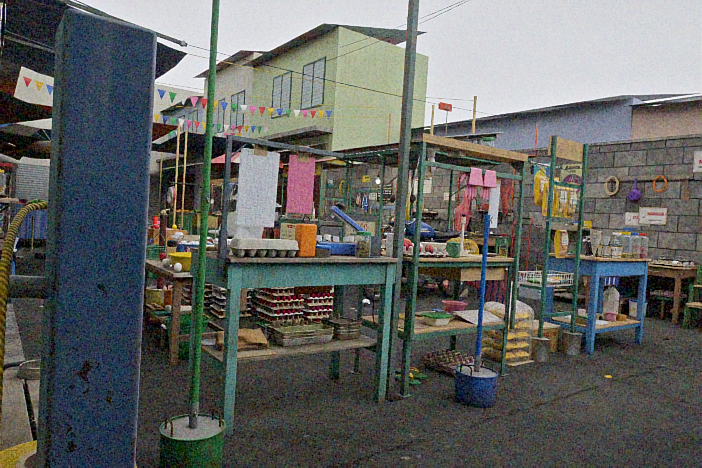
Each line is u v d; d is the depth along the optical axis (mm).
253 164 2114
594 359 3685
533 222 7391
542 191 3782
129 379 152
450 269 2973
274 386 2685
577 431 2332
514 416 2469
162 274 3155
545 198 3606
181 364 2963
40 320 3824
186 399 2426
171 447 1662
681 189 5828
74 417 144
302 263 2226
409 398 2630
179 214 12992
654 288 6028
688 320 5642
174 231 6884
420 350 3633
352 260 2354
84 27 140
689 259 5567
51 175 151
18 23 4992
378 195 10324
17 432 1058
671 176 5901
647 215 6109
